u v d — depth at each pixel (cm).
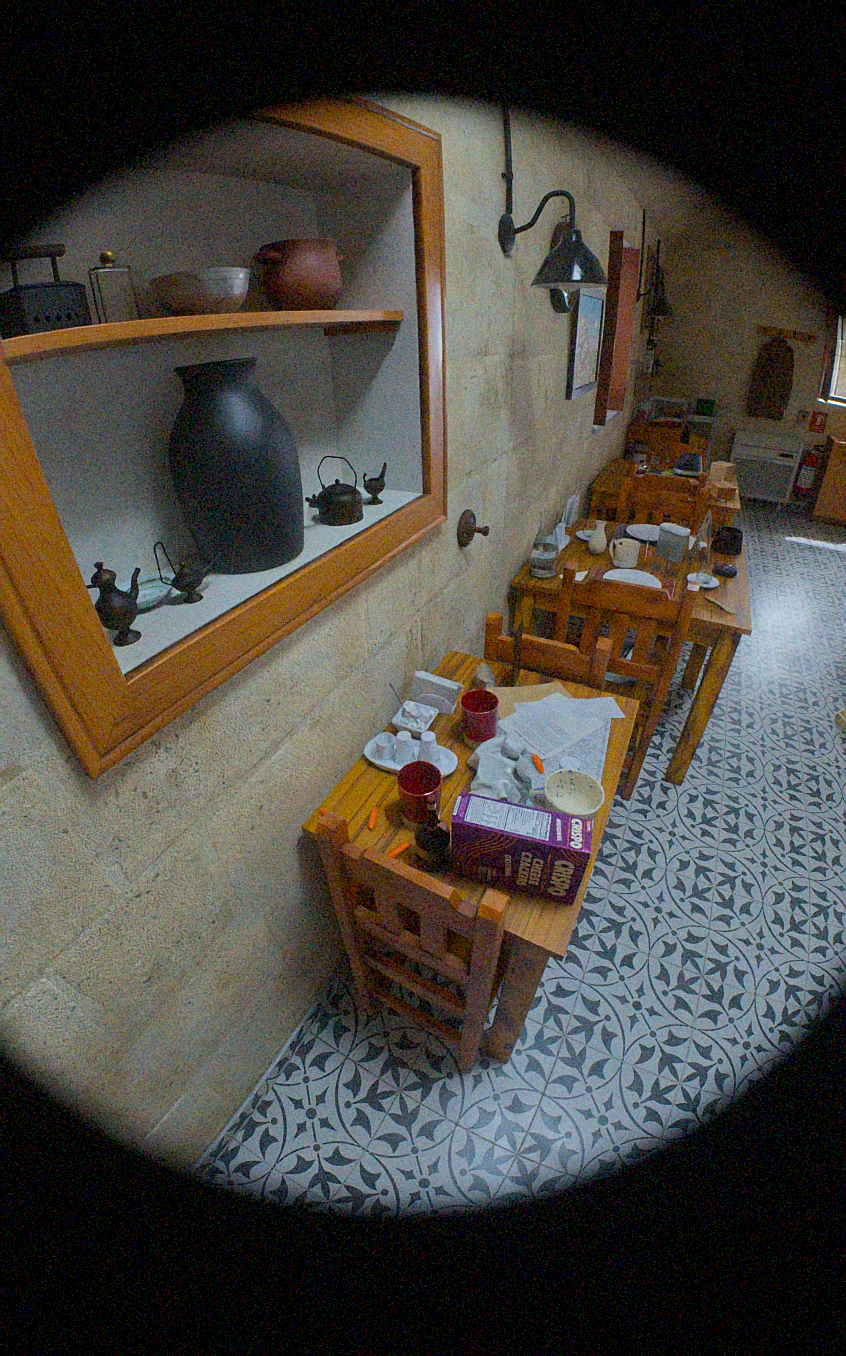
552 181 128.8
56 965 55.1
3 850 46.9
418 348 92.0
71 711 48.7
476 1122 105.8
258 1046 105.3
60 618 45.7
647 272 308.4
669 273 405.4
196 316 54.1
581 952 139.9
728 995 123.5
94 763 52.5
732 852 162.0
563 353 176.2
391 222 81.0
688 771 194.6
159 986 72.5
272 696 80.6
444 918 75.5
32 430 57.6
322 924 118.7
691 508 215.1
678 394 458.0
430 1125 106.0
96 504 68.1
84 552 68.5
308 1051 121.9
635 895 153.3
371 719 114.0
